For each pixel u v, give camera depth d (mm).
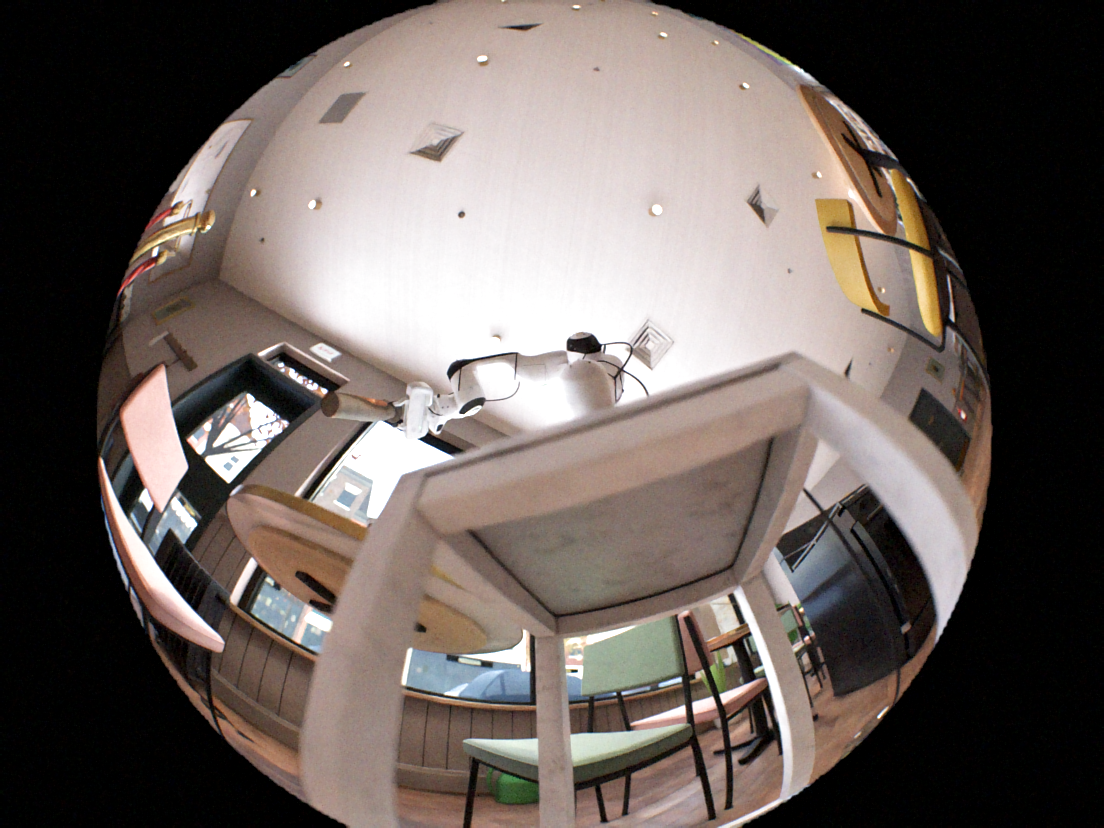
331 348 2194
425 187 1602
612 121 1259
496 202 1758
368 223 1708
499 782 396
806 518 3878
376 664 88
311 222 1540
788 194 1366
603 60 693
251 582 661
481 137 1361
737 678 1578
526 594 319
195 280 950
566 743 199
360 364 2389
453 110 1125
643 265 2083
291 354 1915
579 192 1722
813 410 135
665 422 163
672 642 540
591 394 500
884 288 1560
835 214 169
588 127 1320
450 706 773
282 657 477
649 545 278
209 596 281
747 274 2030
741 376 171
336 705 53
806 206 1374
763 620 243
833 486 3525
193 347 880
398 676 95
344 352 2355
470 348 2487
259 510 234
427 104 1019
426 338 2404
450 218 1806
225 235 1073
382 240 1832
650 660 546
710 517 259
